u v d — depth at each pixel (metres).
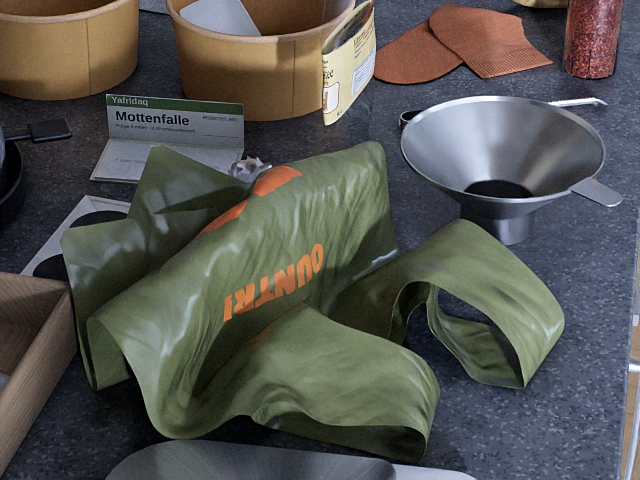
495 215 1.085
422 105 1.274
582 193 1.043
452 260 0.993
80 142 1.223
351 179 1.029
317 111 1.265
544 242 1.113
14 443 0.921
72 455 0.927
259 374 0.901
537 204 1.056
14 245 1.106
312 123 1.250
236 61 1.220
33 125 1.163
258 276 0.967
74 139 1.227
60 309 0.970
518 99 1.149
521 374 0.987
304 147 1.219
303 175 1.002
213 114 1.202
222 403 0.908
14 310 1.010
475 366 0.995
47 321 0.959
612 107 1.273
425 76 1.310
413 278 0.980
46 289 0.994
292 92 1.241
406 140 1.105
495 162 1.142
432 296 0.988
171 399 0.924
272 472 0.886
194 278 0.924
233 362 0.934
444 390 0.978
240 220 0.954
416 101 1.280
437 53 1.344
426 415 0.911
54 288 0.992
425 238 1.116
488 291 0.982
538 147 1.136
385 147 1.220
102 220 1.128
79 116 1.257
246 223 0.954
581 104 1.269
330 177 1.015
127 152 1.206
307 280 1.002
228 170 1.147
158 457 0.896
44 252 1.098
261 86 1.232
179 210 1.081
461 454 0.929
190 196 1.085
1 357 0.993
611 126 1.248
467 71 1.323
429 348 1.012
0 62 1.267
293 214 0.982
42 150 1.213
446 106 1.143
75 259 0.983
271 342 0.919
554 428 0.949
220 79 1.236
